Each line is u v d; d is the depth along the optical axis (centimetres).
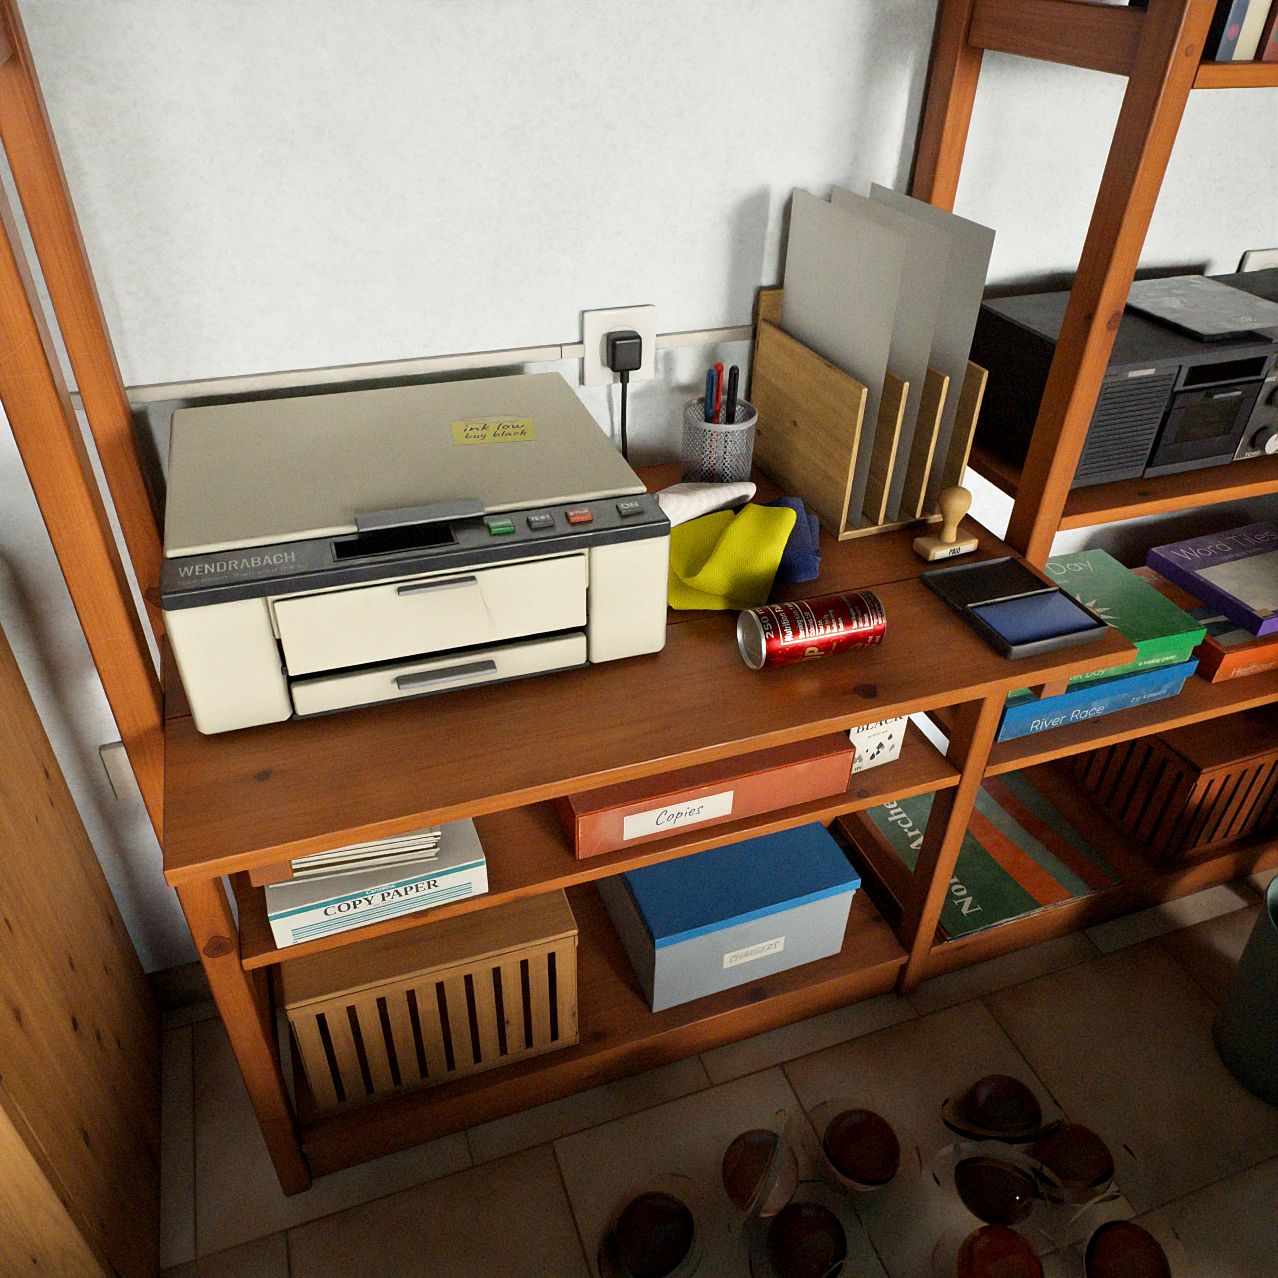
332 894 100.7
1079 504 107.9
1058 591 99.2
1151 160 84.6
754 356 117.0
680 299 113.2
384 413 96.7
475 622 81.1
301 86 89.7
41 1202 90.1
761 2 98.9
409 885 103.2
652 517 82.6
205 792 75.6
